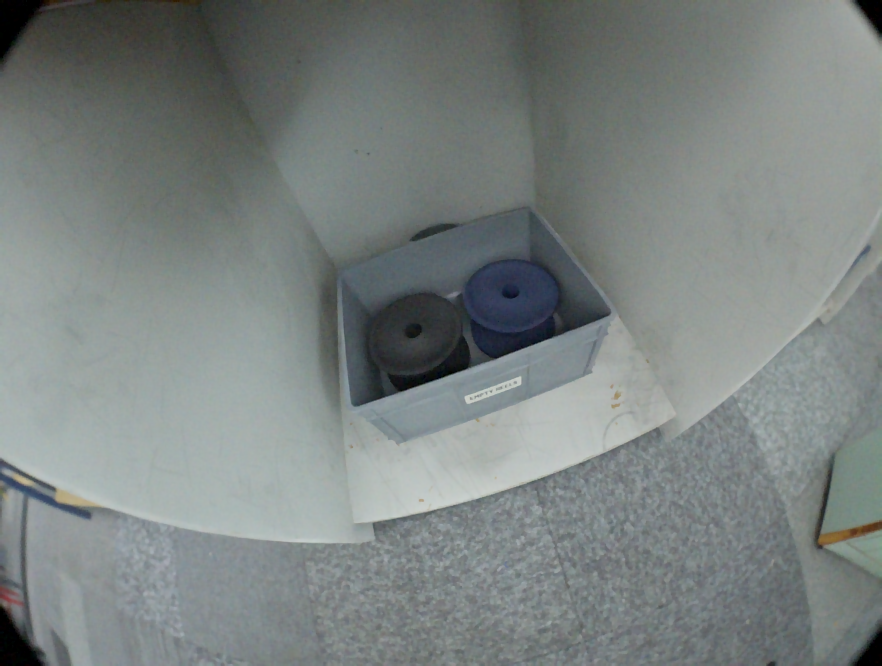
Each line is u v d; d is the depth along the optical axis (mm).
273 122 491
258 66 387
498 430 510
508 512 499
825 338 463
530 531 471
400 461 510
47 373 85
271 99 451
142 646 290
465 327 640
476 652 353
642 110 297
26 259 69
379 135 588
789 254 172
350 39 405
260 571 481
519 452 481
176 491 175
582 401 505
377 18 383
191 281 271
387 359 513
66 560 416
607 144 408
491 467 476
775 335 213
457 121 601
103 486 107
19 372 61
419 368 489
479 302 543
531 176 754
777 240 183
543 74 474
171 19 175
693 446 473
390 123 572
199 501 195
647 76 253
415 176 690
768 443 412
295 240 600
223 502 223
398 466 506
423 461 503
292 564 489
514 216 574
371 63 457
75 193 111
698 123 222
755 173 180
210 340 286
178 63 223
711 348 331
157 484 158
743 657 174
